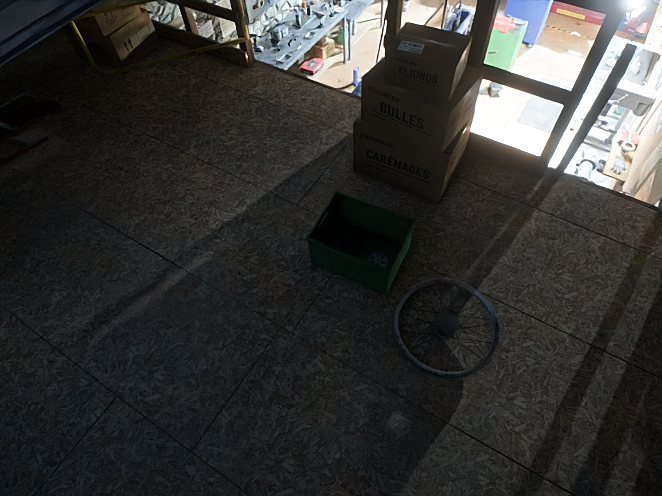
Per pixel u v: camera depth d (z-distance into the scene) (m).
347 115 2.688
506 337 1.882
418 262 2.102
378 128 2.124
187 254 2.169
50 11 1.302
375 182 2.385
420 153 2.092
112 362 1.877
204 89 2.876
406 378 1.801
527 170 2.377
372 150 2.237
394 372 1.816
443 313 1.868
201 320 1.972
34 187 2.452
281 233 2.220
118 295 2.056
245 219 2.276
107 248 2.205
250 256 2.151
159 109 2.782
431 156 2.072
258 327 1.945
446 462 1.624
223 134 2.633
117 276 2.113
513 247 2.130
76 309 2.022
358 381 1.801
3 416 1.762
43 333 1.960
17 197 2.416
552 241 2.141
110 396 1.797
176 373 1.843
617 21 1.657
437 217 2.243
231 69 2.985
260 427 1.714
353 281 2.056
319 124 2.652
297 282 2.063
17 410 1.774
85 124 2.731
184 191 2.395
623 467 1.589
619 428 1.664
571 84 6.839
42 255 2.195
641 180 3.353
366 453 1.651
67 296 2.061
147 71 3.010
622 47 5.887
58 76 3.022
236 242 2.199
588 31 7.628
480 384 1.777
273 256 2.147
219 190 2.391
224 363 1.860
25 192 2.434
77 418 1.751
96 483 1.619
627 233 2.152
